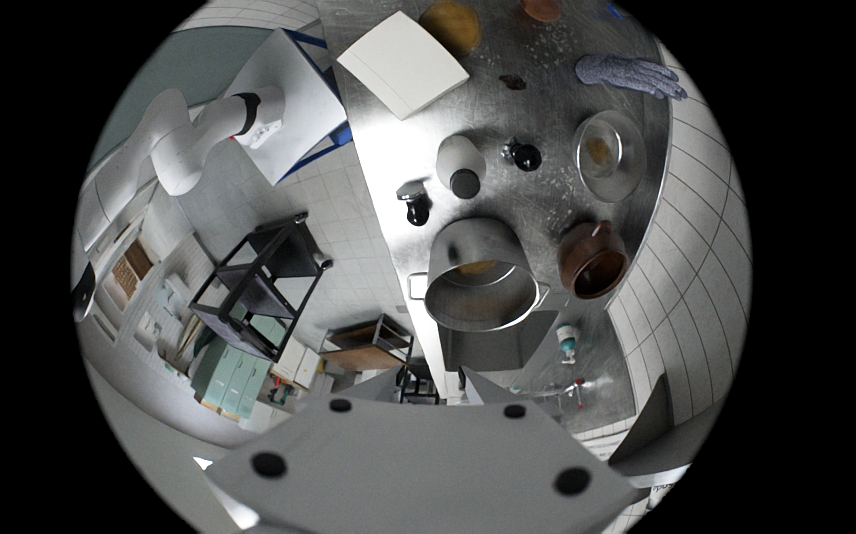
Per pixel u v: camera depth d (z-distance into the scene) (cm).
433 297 51.4
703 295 9.9
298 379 319.9
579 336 65.3
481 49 20.2
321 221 158.5
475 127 31.8
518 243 41.4
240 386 196.7
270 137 45.8
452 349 127.3
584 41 10.7
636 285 34.4
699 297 11.1
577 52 13.8
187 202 151.9
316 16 41.0
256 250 165.8
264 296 128.7
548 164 33.4
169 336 132.9
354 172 126.9
